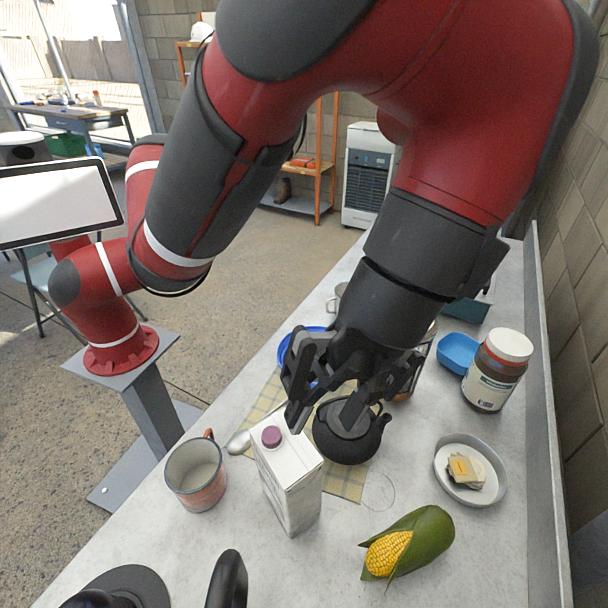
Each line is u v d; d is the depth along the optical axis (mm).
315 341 248
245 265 2788
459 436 594
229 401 668
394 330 233
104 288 733
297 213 3714
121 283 748
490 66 152
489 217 201
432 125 183
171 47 3660
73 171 689
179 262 353
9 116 5913
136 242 394
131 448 1478
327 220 3571
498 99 165
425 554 430
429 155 197
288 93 163
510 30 145
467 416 649
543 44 155
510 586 441
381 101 175
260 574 447
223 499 521
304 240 3180
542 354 668
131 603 410
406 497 528
